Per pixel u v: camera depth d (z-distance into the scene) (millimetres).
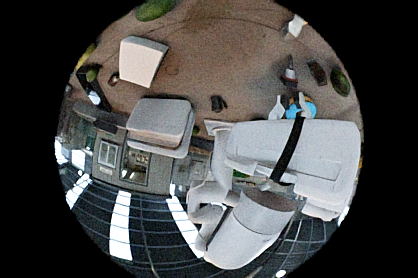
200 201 328
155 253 1682
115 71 123
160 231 3293
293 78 95
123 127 418
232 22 56
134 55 85
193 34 83
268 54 94
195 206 315
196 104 291
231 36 82
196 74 174
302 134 68
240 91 205
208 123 394
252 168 110
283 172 66
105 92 192
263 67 124
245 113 295
